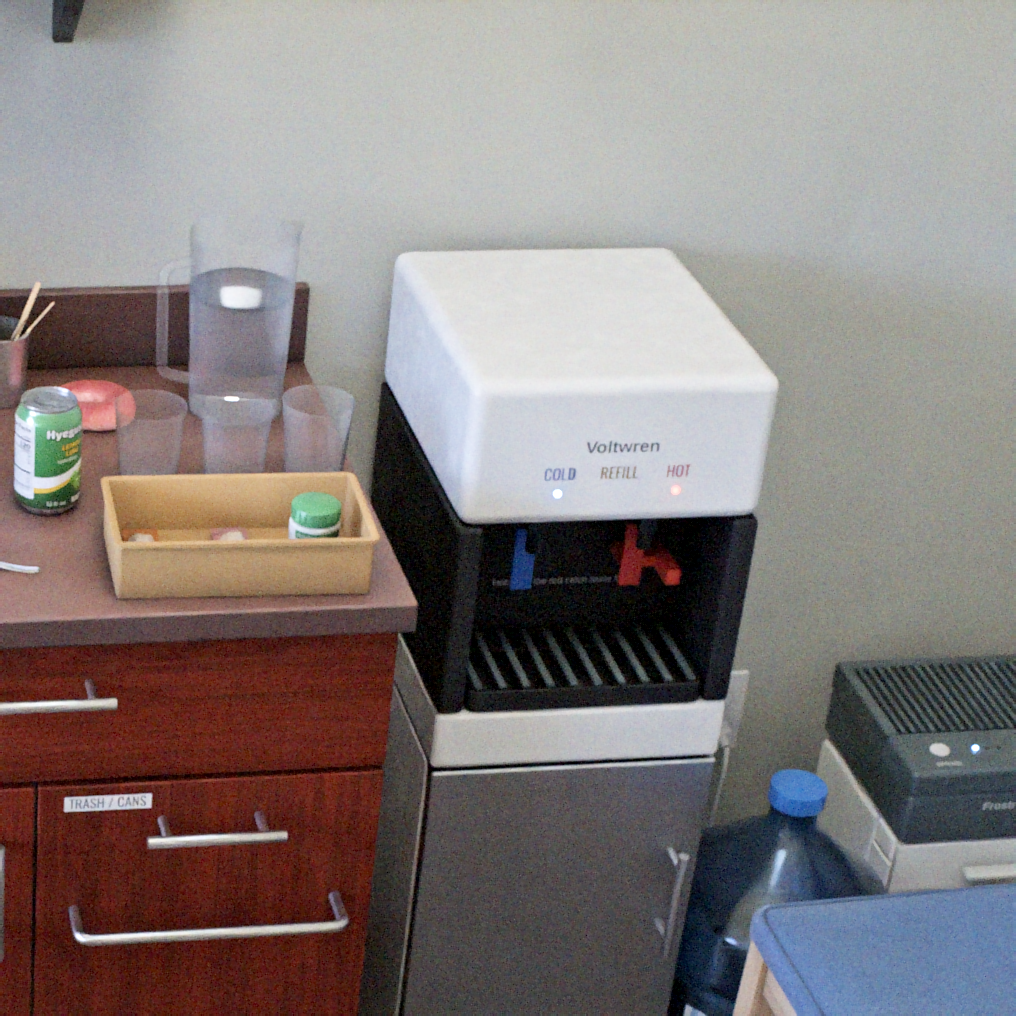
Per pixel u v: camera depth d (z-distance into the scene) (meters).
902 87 2.788
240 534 2.483
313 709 2.480
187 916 2.595
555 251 2.794
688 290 2.711
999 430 3.034
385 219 2.807
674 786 2.778
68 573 2.449
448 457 2.606
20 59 2.667
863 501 3.066
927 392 2.996
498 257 2.775
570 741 2.731
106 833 2.530
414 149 2.767
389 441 2.848
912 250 2.895
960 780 2.917
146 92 2.701
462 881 2.814
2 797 2.494
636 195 2.823
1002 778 2.923
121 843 2.538
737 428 2.553
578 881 2.832
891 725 2.992
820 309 2.923
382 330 2.877
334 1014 2.684
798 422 2.998
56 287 2.807
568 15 2.705
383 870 2.963
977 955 2.652
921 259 2.902
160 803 2.518
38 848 2.531
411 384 2.740
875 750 3.013
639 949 2.894
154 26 2.664
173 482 2.491
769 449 3.013
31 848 2.529
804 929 2.684
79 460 2.530
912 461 3.044
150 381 2.814
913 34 2.756
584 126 2.774
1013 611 3.175
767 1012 2.768
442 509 2.638
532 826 2.785
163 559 2.388
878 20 2.743
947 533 3.103
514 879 2.821
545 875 2.823
